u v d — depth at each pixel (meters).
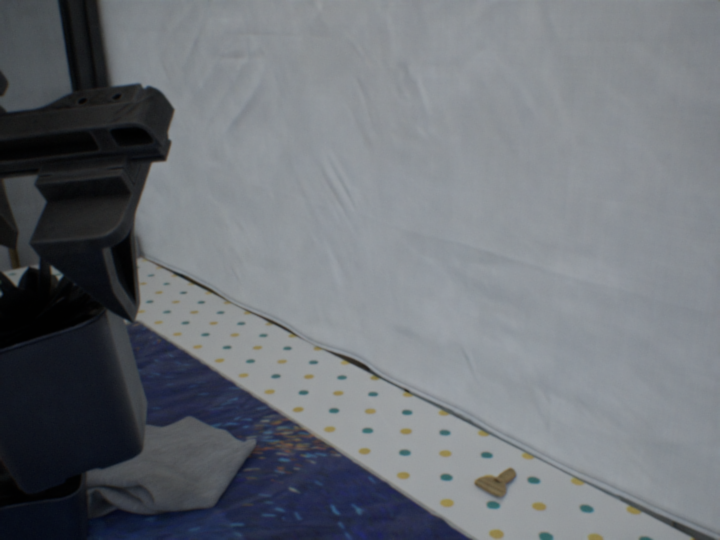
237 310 0.985
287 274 0.897
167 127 0.237
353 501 0.599
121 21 1.069
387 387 0.777
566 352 0.601
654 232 0.522
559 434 0.627
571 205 0.566
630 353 0.560
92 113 0.233
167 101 0.240
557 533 0.559
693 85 0.478
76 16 1.092
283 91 0.815
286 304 0.916
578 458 0.619
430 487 0.615
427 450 0.666
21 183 2.150
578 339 0.590
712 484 0.540
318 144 0.785
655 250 0.524
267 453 0.666
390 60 0.678
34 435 0.294
